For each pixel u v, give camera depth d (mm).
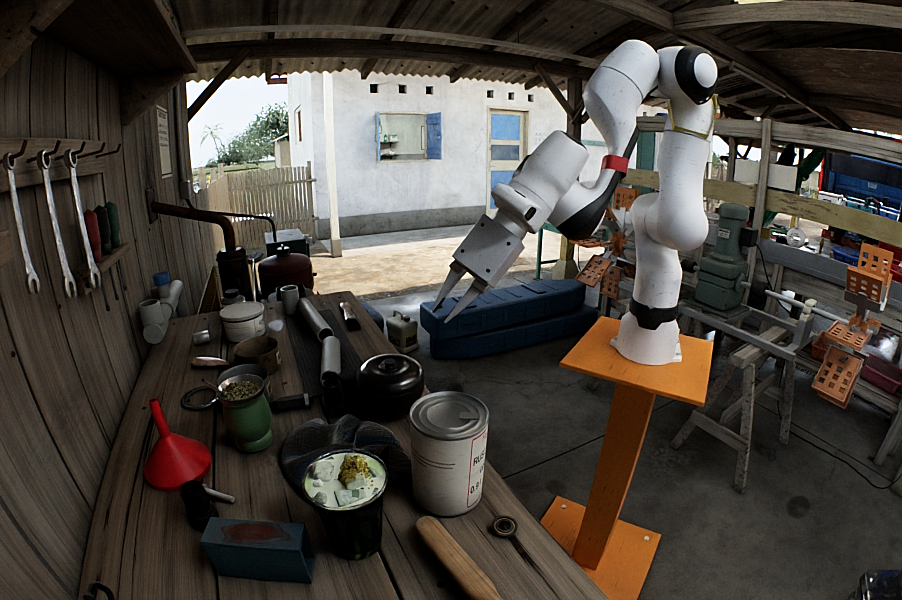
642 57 661
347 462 448
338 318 1160
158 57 720
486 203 7175
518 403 2211
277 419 715
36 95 399
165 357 919
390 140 9630
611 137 711
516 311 2710
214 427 686
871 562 822
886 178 4793
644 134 8924
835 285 1589
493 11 2232
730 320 1626
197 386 805
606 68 685
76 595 305
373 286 4089
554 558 443
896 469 1205
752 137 1890
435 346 2652
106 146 745
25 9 224
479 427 490
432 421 500
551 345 2856
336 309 1225
